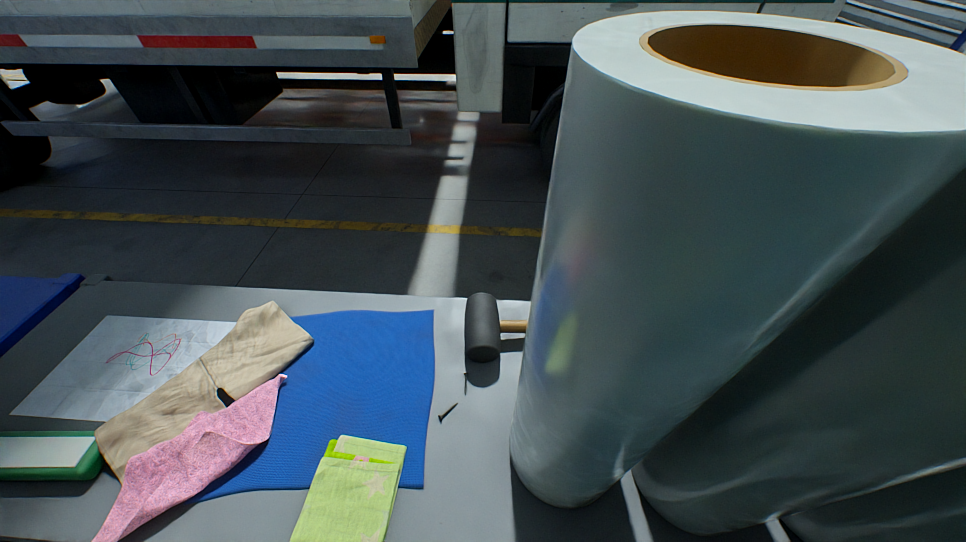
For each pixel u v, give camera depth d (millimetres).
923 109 88
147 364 535
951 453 175
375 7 1476
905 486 278
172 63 1690
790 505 267
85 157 2892
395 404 487
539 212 2311
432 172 2673
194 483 410
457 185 2545
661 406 192
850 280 173
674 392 179
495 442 452
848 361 180
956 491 251
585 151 129
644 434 224
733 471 277
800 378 205
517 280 1893
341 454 440
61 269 1987
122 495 411
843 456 206
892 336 161
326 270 1960
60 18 1583
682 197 108
